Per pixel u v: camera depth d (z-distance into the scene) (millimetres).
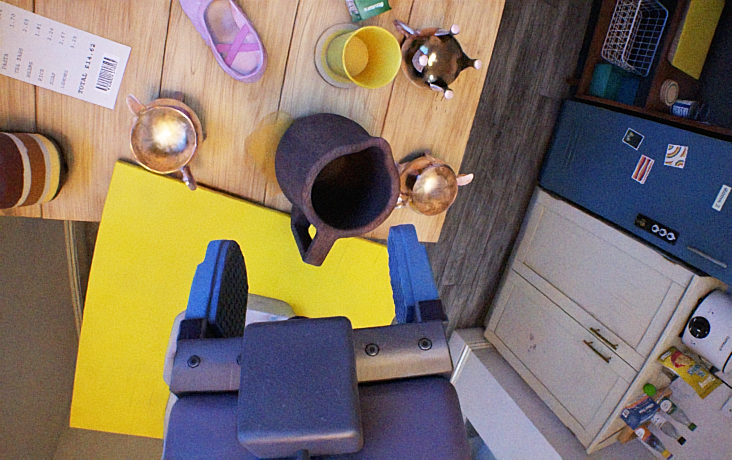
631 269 1228
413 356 126
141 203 470
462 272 1796
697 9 1051
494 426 1624
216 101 475
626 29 1398
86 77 400
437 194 622
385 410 113
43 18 357
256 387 97
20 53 361
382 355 126
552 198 1577
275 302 594
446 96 498
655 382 1222
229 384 119
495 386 1651
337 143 386
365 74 494
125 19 392
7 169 325
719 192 957
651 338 1128
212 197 504
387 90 552
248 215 533
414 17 518
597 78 1410
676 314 1048
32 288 764
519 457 1463
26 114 389
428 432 108
